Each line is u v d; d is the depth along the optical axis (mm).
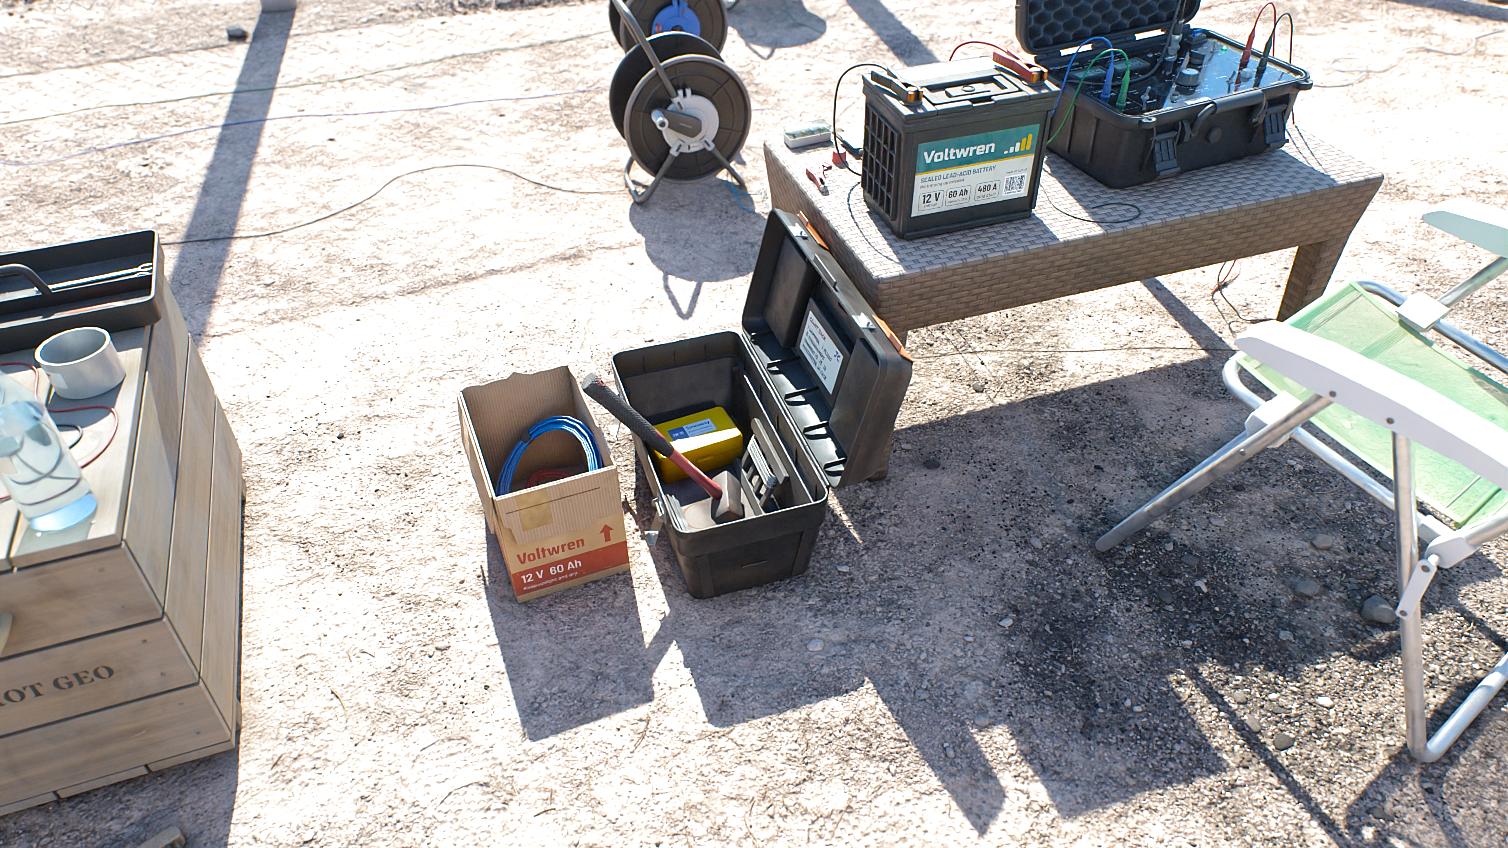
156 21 3965
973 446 2027
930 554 1813
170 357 1668
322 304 2466
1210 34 2029
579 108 3298
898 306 1693
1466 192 2737
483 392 1829
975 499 1915
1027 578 1767
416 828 1448
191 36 3845
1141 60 1941
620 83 2757
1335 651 1641
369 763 1528
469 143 3123
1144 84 1867
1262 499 1898
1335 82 3292
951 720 1558
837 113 3228
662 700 1595
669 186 2887
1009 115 1640
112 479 1317
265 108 3344
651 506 1921
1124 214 1776
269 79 3526
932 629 1688
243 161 3056
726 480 1876
